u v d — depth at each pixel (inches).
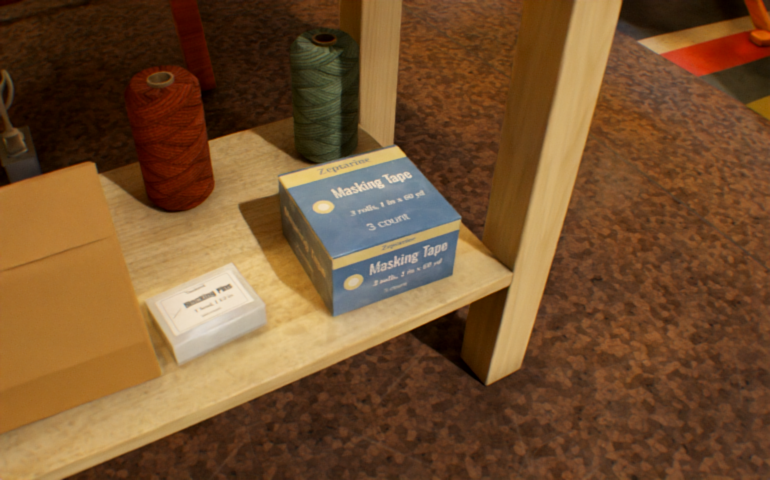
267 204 28.78
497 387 31.75
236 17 60.87
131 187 29.24
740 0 73.12
